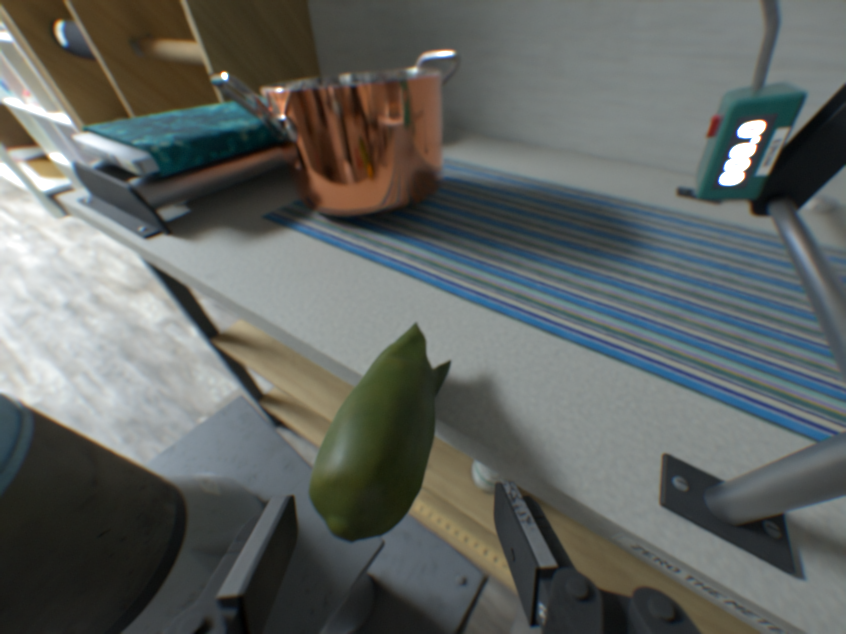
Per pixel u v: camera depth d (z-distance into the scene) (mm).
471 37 693
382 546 241
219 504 209
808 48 474
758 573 172
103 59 940
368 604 700
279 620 208
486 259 388
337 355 274
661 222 475
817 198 526
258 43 773
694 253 412
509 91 719
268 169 535
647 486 203
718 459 217
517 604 788
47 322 1443
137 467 163
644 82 593
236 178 493
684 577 184
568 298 337
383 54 817
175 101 1125
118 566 135
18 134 2696
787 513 193
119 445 1047
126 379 1234
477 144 748
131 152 390
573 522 495
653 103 604
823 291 181
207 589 82
